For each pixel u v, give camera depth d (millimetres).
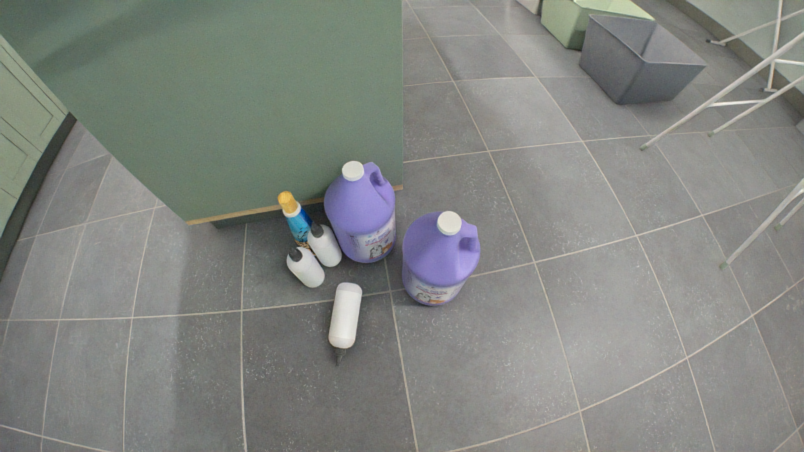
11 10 205
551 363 608
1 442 454
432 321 685
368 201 571
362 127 566
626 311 646
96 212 917
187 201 662
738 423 429
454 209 838
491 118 1023
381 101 518
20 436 476
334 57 426
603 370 581
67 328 677
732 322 571
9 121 818
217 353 659
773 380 454
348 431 565
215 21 335
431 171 911
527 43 1314
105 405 567
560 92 1102
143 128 452
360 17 376
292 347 667
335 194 582
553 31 1354
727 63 1379
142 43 326
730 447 404
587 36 1075
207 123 483
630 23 1049
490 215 822
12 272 788
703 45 1495
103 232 865
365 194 564
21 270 792
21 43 244
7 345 627
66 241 855
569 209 817
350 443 551
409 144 972
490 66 1199
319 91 477
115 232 862
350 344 631
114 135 444
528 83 1132
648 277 685
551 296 691
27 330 663
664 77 915
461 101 1076
